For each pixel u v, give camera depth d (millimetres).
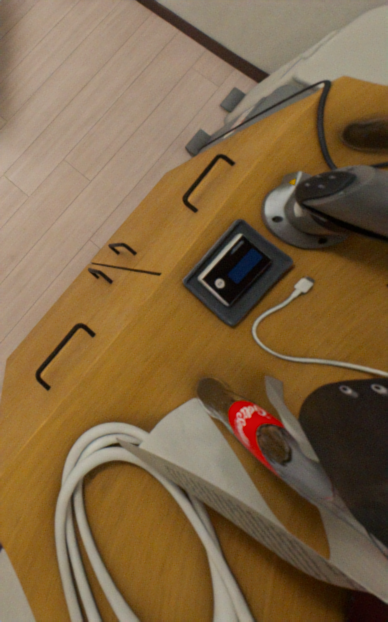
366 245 544
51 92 1482
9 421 661
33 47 1530
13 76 1508
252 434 413
